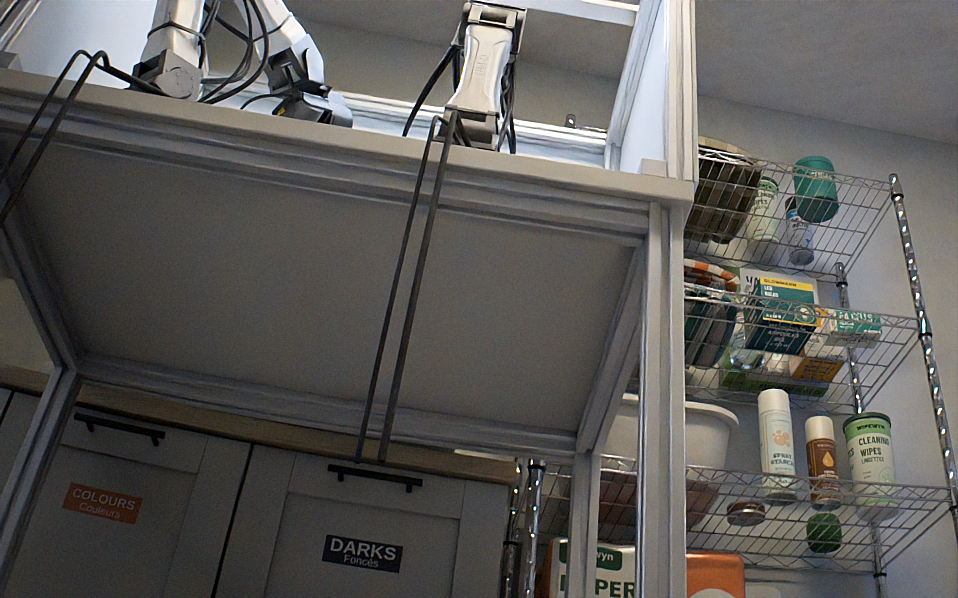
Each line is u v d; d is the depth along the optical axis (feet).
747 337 7.009
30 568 3.987
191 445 4.690
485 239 3.705
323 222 3.641
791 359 7.219
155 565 4.214
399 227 3.658
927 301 8.843
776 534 6.804
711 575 5.431
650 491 2.735
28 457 3.889
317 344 4.221
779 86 10.020
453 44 4.644
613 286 3.909
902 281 8.945
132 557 4.202
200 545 4.336
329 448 4.881
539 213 3.412
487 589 4.613
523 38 9.563
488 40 4.523
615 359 4.052
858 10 9.365
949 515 7.254
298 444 4.845
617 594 5.223
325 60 9.018
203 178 3.475
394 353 4.258
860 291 8.726
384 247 3.741
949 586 6.799
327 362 4.323
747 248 8.752
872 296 8.719
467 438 4.553
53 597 3.932
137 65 3.847
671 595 2.518
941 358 8.395
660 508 2.731
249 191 3.522
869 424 6.506
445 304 3.996
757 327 6.955
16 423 4.442
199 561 4.278
